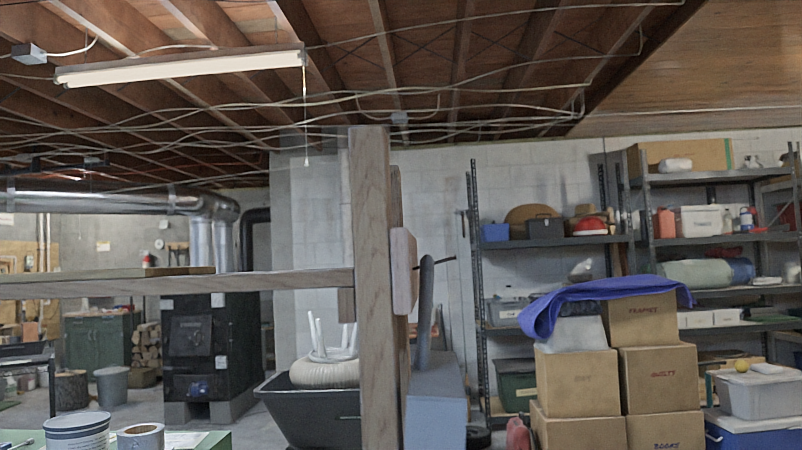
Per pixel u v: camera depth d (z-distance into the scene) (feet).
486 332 13.258
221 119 14.864
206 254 15.794
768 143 15.249
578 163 15.616
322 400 9.002
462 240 15.688
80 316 21.304
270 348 22.044
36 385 20.899
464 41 8.488
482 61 11.481
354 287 1.812
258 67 7.986
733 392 13.179
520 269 15.505
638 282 10.085
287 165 16.244
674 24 9.331
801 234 12.859
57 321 22.415
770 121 14.554
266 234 22.394
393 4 8.691
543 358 9.605
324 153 16.202
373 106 14.445
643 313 9.640
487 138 16.261
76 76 7.923
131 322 21.238
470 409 14.132
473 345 15.432
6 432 4.847
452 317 15.537
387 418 1.742
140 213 14.543
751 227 13.823
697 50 9.019
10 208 12.551
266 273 1.813
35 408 17.155
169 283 1.834
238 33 9.218
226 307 15.155
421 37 10.083
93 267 22.881
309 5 8.566
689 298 9.491
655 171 13.925
